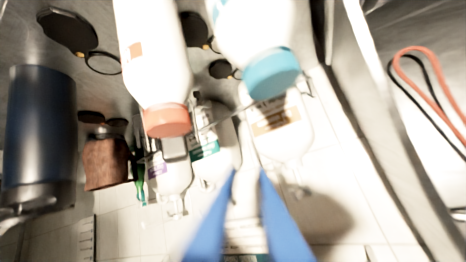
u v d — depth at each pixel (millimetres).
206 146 529
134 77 162
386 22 440
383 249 413
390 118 253
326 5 298
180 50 182
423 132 386
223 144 508
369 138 404
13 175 251
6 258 1551
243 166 620
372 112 309
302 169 517
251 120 456
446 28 391
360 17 243
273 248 61
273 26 130
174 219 621
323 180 486
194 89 472
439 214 257
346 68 351
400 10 430
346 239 448
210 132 526
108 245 1018
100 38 281
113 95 415
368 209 432
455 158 363
